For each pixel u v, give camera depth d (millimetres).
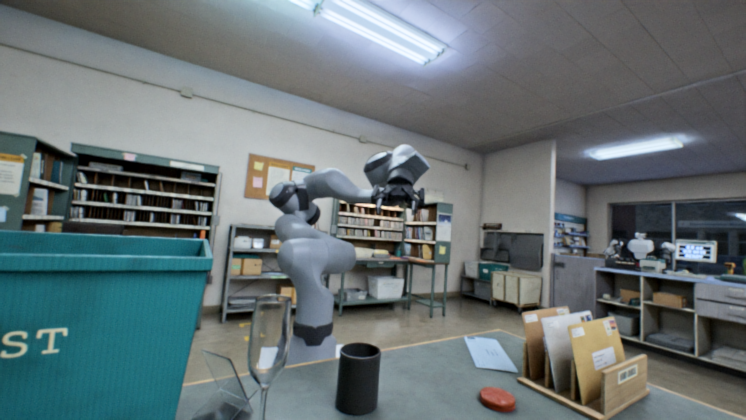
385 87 3841
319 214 1184
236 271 3465
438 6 2437
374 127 4976
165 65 3456
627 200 8074
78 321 237
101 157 3118
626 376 618
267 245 4005
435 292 5600
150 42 3228
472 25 2624
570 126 4649
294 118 4253
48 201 2632
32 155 2151
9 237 426
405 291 5141
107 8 2745
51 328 229
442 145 5809
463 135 5388
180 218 3431
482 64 3187
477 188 6325
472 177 6250
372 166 923
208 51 3318
